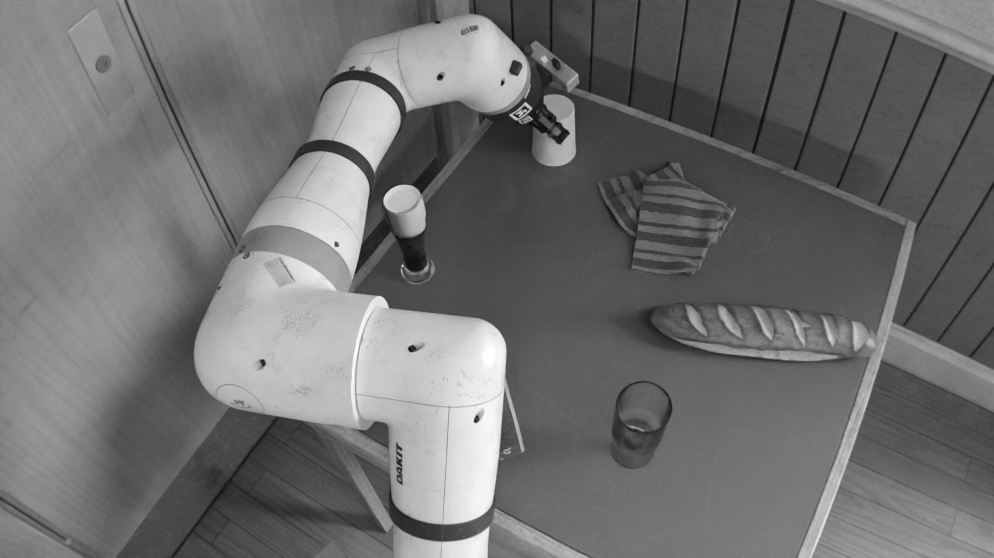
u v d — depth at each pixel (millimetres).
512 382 1033
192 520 1576
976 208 1315
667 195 1164
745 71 1417
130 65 987
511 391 1026
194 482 1534
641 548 889
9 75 807
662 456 958
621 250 1153
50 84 873
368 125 864
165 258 1217
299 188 763
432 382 634
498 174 1256
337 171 798
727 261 1132
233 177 1296
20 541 1094
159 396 1333
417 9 1584
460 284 1132
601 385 1024
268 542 1601
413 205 1007
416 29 915
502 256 1158
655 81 1564
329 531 1614
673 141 1283
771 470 935
